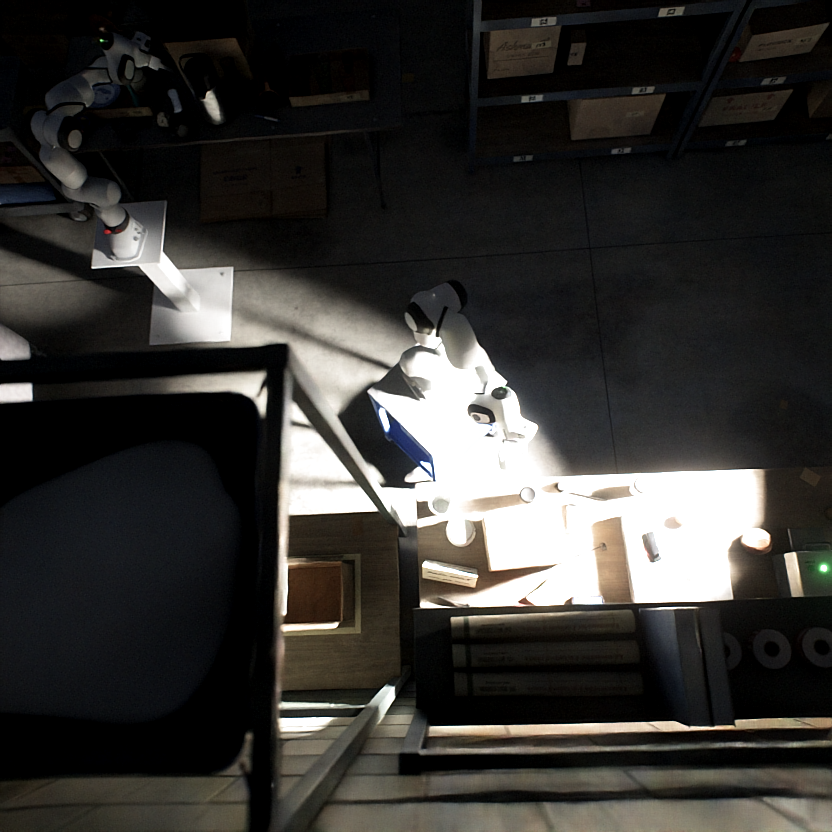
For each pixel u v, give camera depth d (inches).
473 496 97.18
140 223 120.18
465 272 146.25
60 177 99.11
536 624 68.40
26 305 151.19
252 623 36.83
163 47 129.13
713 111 142.30
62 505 42.62
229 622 40.43
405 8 170.00
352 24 131.85
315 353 142.81
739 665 68.09
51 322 149.39
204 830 39.85
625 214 147.80
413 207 152.14
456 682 67.27
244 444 47.40
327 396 139.61
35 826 42.31
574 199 149.83
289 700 100.35
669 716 61.75
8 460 47.75
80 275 152.59
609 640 69.64
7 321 150.27
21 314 150.56
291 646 103.86
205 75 115.32
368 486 74.65
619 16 113.81
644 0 112.80
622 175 150.83
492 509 96.42
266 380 36.85
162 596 39.43
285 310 146.42
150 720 39.04
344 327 144.22
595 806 42.67
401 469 133.72
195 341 145.01
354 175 155.80
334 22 132.33
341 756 47.72
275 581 33.49
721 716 56.55
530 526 89.94
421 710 67.39
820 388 133.03
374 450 135.32
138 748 37.72
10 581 40.70
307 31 132.10
